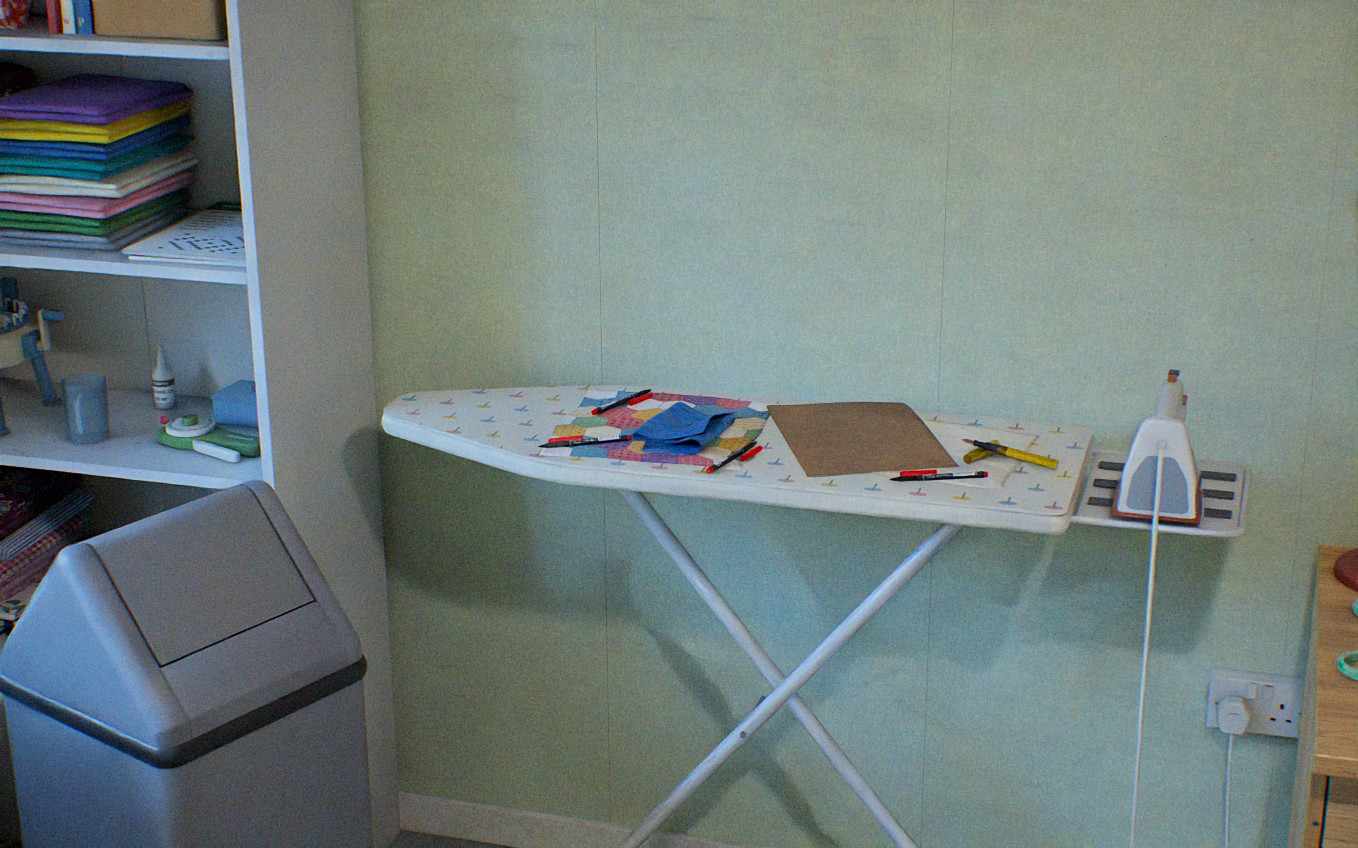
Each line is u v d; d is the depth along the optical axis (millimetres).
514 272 3242
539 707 3493
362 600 3388
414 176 3237
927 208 3017
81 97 3084
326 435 3200
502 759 3549
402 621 3516
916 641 3251
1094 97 2896
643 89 3082
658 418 2966
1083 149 2924
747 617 3323
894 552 3212
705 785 3449
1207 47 2830
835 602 3269
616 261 3186
